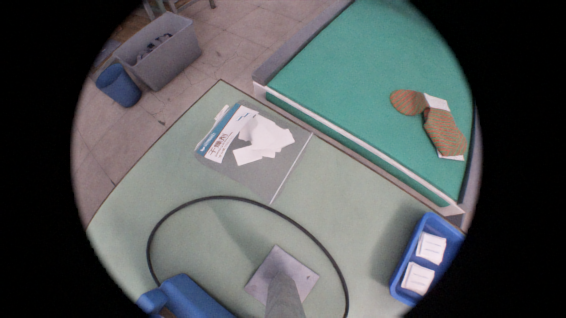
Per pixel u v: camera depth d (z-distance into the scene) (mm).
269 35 1652
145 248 328
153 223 347
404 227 340
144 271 312
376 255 323
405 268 309
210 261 323
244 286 307
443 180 374
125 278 303
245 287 303
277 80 478
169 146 410
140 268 314
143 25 1435
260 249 331
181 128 427
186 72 1489
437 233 329
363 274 311
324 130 467
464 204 340
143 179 381
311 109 447
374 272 312
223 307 293
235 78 1451
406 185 439
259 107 447
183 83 1443
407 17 618
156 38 1313
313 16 1778
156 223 347
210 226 346
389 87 471
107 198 364
